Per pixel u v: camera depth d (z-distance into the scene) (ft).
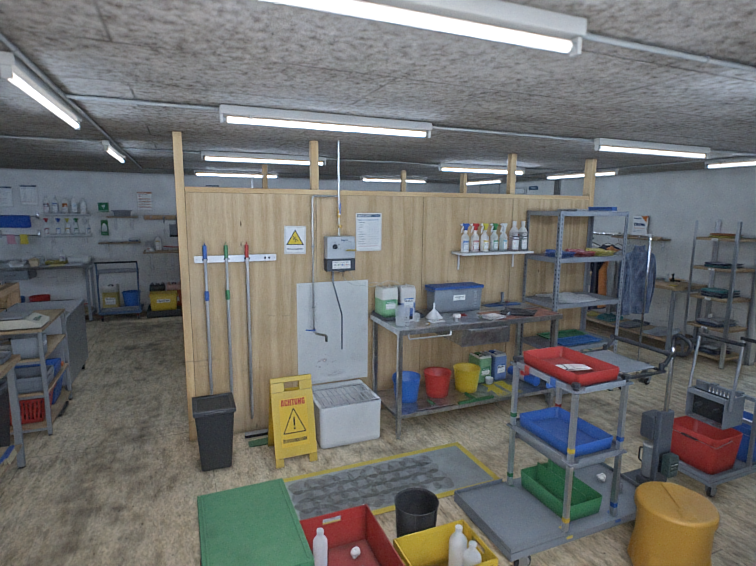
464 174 22.974
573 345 14.812
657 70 5.713
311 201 12.188
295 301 12.543
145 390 15.277
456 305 13.723
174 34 4.671
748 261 18.141
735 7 3.914
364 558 8.026
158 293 25.118
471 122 9.341
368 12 3.463
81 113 8.447
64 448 11.613
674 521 7.176
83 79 6.403
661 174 21.226
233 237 11.689
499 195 14.554
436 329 12.052
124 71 5.995
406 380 13.458
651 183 21.697
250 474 10.575
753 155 14.367
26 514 9.139
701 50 4.979
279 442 10.889
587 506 8.308
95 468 10.750
